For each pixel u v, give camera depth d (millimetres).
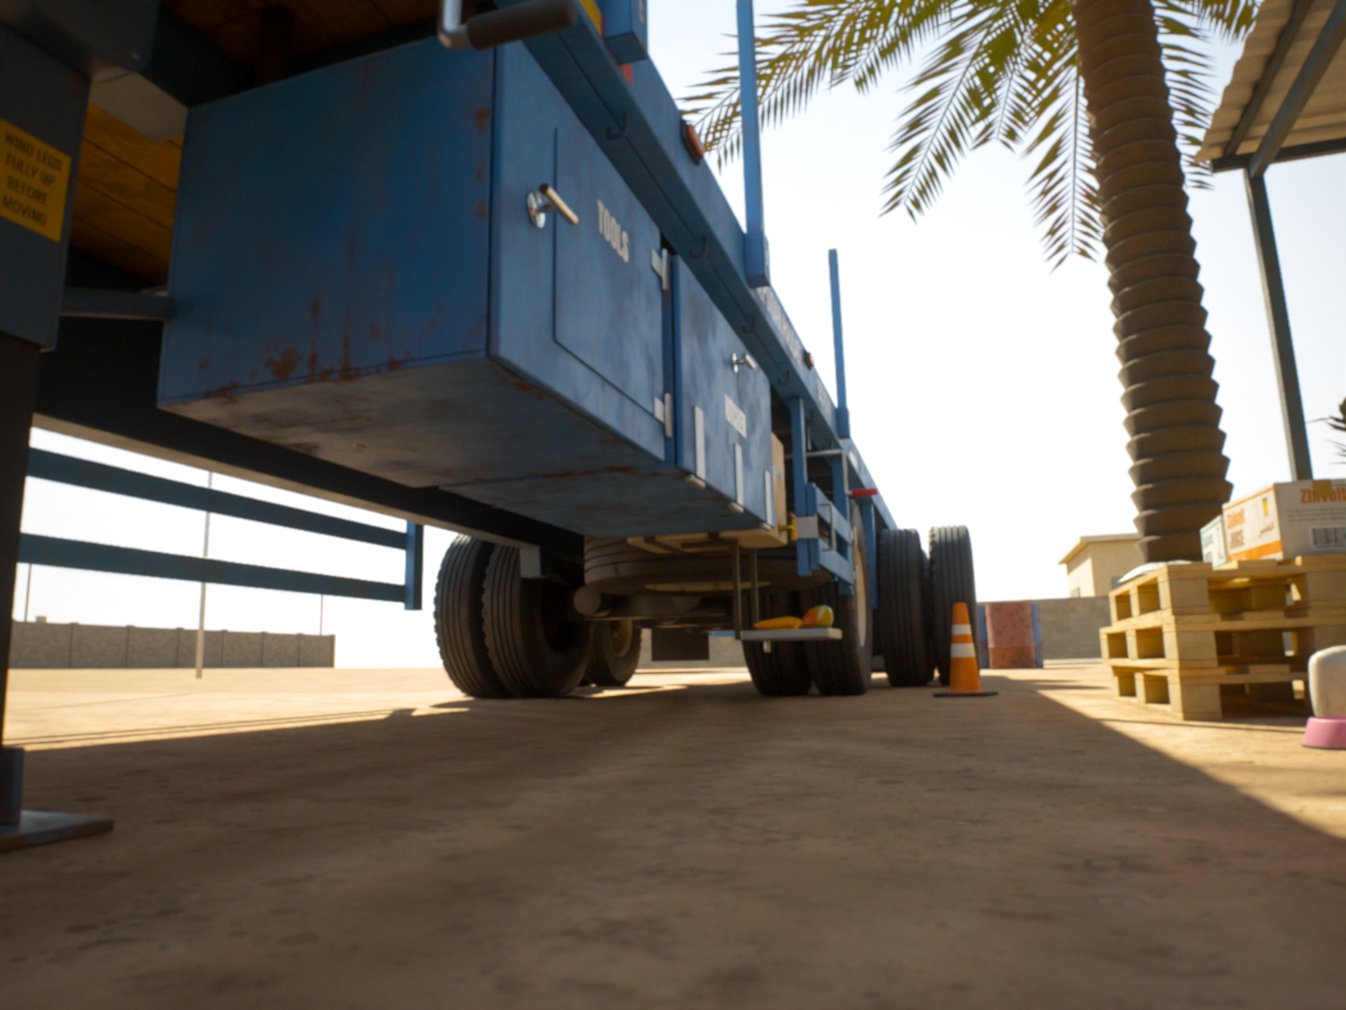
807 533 3424
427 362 1206
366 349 1242
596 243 1534
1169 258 4092
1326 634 2285
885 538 6046
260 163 1367
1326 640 2283
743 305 2628
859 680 4702
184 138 1433
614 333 1587
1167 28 5687
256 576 3968
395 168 1279
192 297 1366
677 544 3223
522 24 849
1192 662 2369
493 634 5142
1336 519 2390
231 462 2830
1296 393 4305
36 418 2241
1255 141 4572
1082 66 4520
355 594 4627
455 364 1201
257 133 1380
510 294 1220
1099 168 4395
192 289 1369
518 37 862
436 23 1581
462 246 1219
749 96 2585
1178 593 2421
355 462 1754
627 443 1665
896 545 5943
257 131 1381
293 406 1371
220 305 1344
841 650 4595
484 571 5356
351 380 1255
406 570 5051
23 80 1063
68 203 1122
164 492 3519
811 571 3688
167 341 1369
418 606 5051
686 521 2706
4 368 1037
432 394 1330
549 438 1605
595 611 5139
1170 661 2462
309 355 1273
